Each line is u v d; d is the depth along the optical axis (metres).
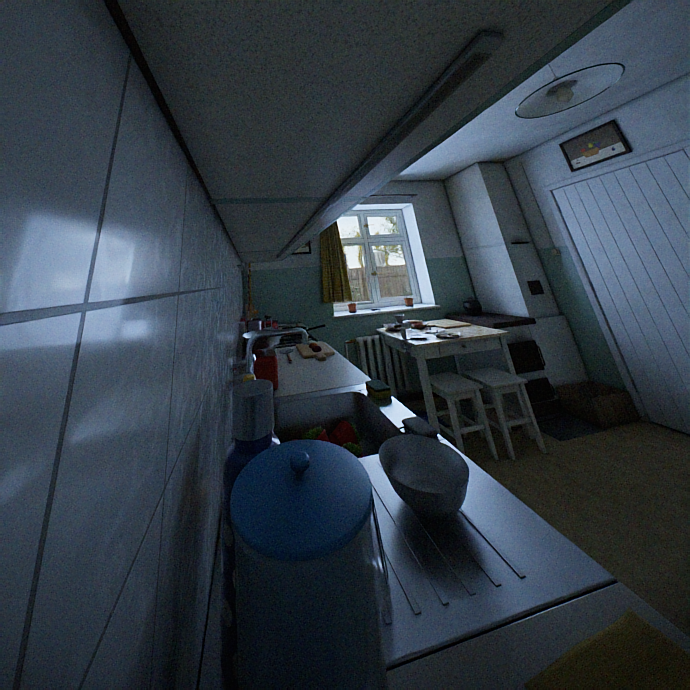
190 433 0.288
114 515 0.131
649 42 1.536
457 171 3.370
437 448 0.588
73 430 0.102
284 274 2.868
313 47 0.163
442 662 0.303
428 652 0.313
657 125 1.974
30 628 0.081
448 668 0.298
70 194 0.102
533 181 2.846
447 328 2.434
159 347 0.197
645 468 1.599
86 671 0.107
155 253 0.192
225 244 0.704
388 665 0.305
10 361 0.076
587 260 2.400
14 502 0.077
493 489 0.531
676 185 1.891
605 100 2.076
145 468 0.168
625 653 0.298
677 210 1.889
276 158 0.308
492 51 0.168
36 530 0.084
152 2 0.131
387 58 0.176
